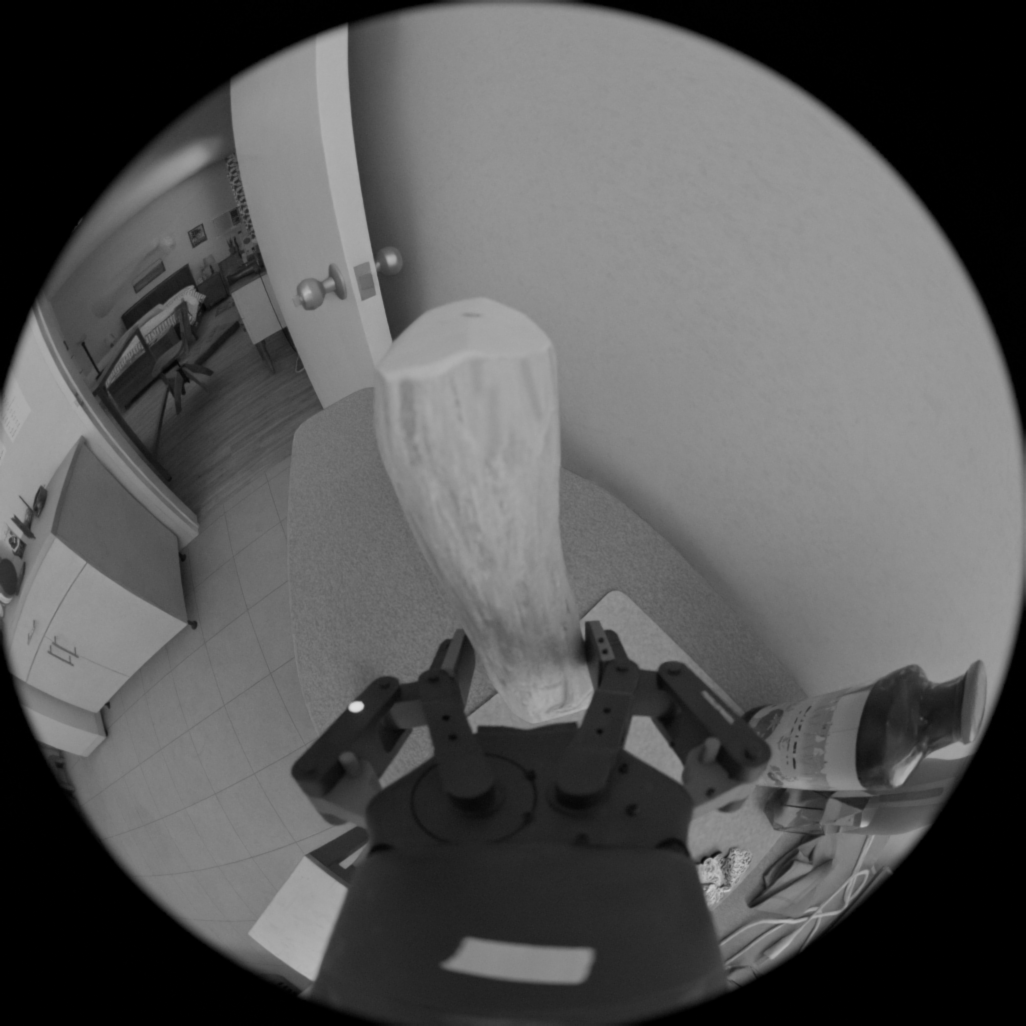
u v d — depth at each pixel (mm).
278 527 1328
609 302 276
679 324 234
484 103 168
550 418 89
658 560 317
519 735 90
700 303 206
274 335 2364
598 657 127
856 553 185
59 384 324
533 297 350
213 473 1515
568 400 418
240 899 395
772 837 154
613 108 115
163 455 1646
